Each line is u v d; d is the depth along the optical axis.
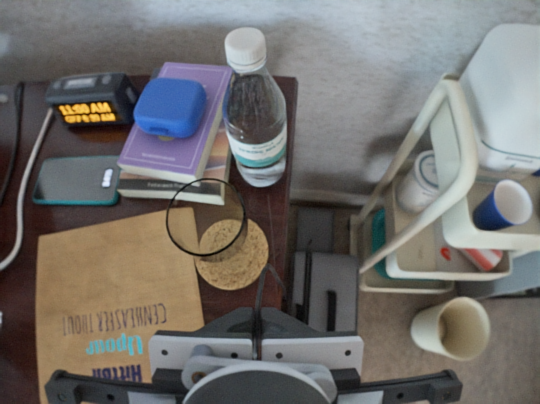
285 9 0.456
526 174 0.403
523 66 0.283
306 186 1.078
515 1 0.370
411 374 0.932
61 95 0.385
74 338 0.324
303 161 0.918
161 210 0.389
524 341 0.950
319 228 1.125
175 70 0.414
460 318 0.894
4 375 0.302
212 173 0.381
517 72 0.287
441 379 0.116
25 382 0.301
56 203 0.388
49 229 0.379
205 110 0.385
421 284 0.941
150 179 0.379
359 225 1.015
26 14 0.444
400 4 0.422
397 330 0.989
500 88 0.311
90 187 0.391
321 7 0.447
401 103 0.639
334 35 0.496
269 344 0.118
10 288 0.346
